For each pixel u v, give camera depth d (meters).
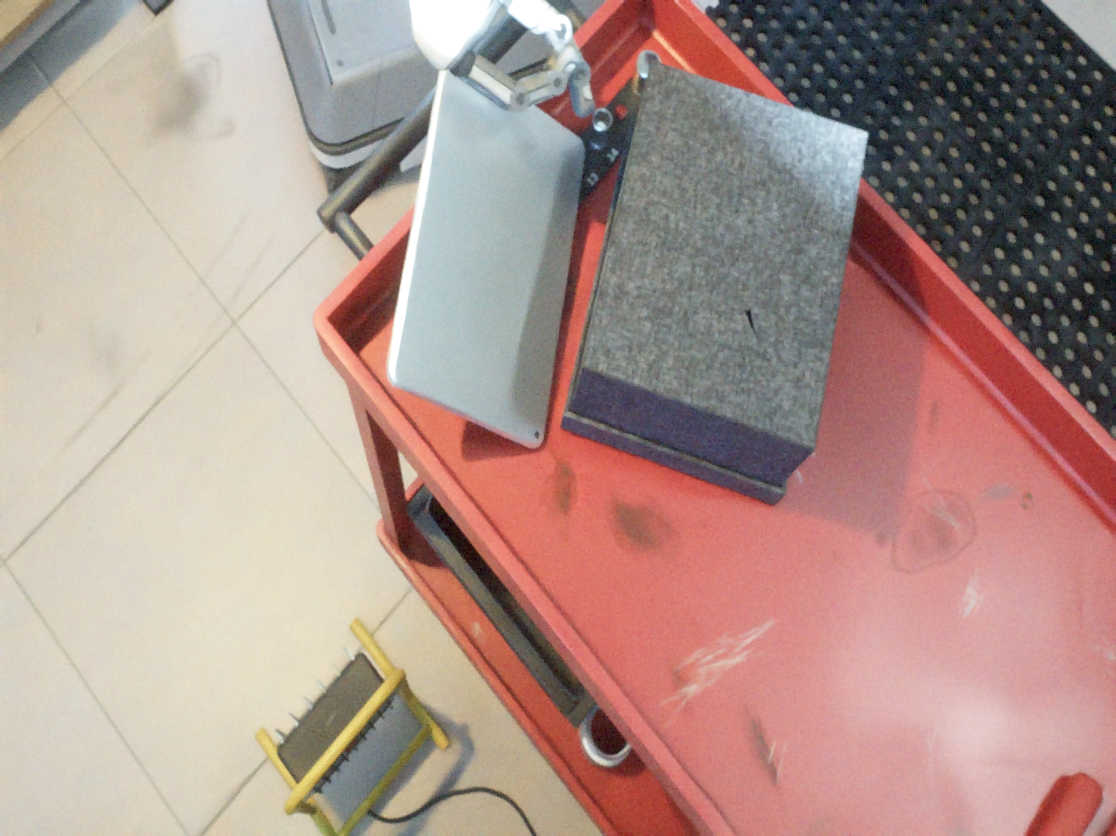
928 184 1.965
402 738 1.696
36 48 2.013
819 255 0.893
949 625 0.947
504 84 0.871
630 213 0.898
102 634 1.732
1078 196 1.950
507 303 0.961
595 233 1.041
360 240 0.999
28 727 1.692
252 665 1.722
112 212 1.927
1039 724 0.926
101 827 1.655
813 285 0.886
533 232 0.985
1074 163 1.967
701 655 0.937
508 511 0.968
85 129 1.972
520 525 0.965
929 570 0.960
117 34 2.024
